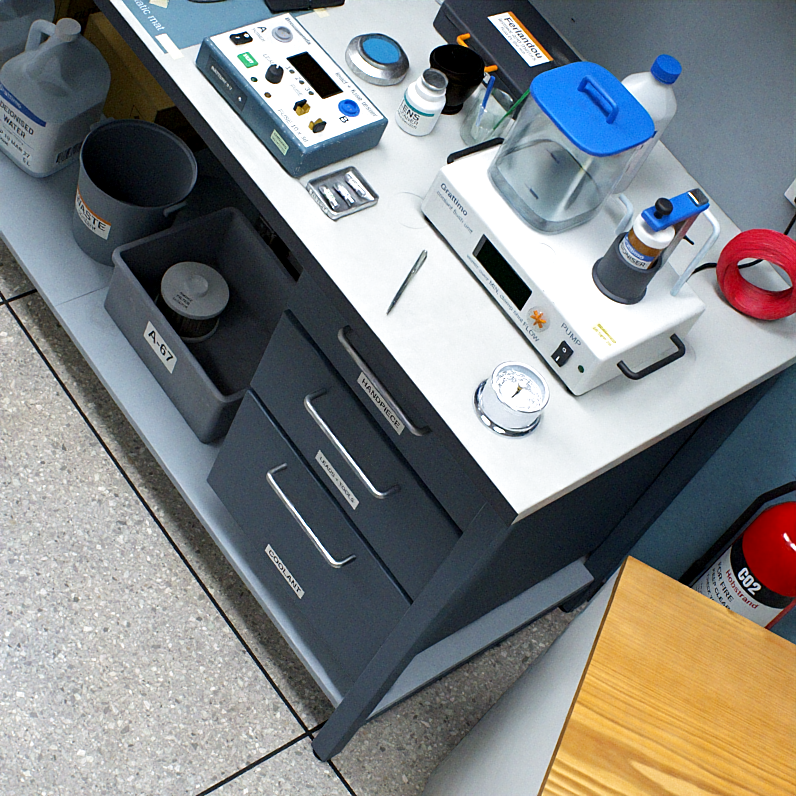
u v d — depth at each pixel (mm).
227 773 2709
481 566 2275
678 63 2303
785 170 2399
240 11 2417
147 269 2994
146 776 2657
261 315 3077
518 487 2080
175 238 2968
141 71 3138
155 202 3122
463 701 2939
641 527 2866
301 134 2225
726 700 2142
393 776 2807
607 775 2018
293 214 2218
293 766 2756
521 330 2235
